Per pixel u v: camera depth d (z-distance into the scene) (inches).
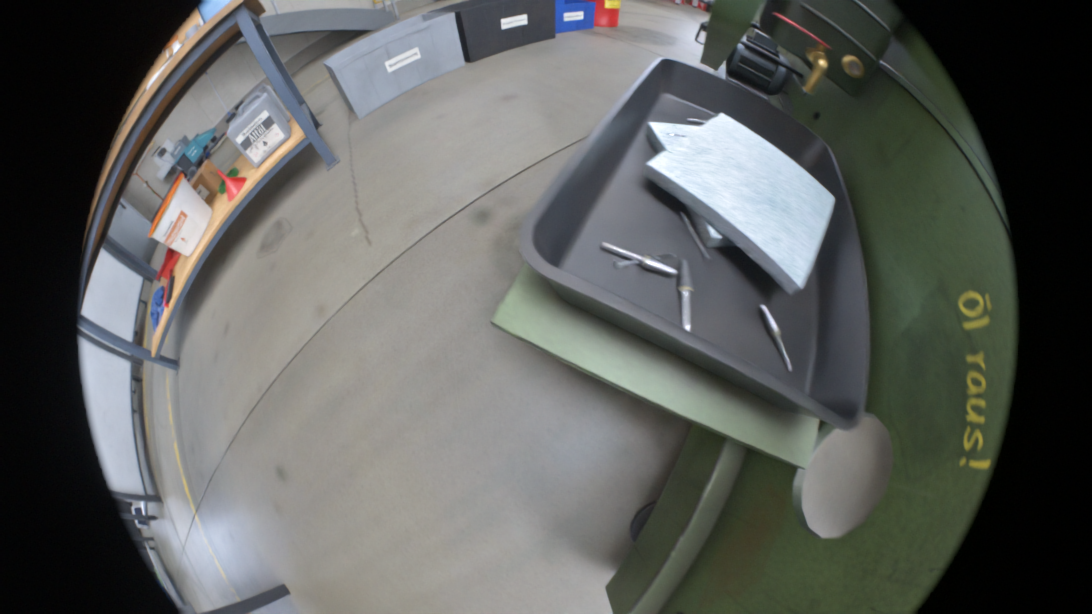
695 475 13.44
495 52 40.78
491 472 18.87
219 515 13.82
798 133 11.15
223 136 56.14
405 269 24.41
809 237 8.14
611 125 9.32
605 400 20.47
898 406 3.98
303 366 21.47
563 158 28.57
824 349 8.18
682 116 13.64
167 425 16.58
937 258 2.81
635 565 12.66
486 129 30.97
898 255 5.18
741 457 12.16
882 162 5.65
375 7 76.41
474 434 19.80
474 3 35.65
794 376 8.54
